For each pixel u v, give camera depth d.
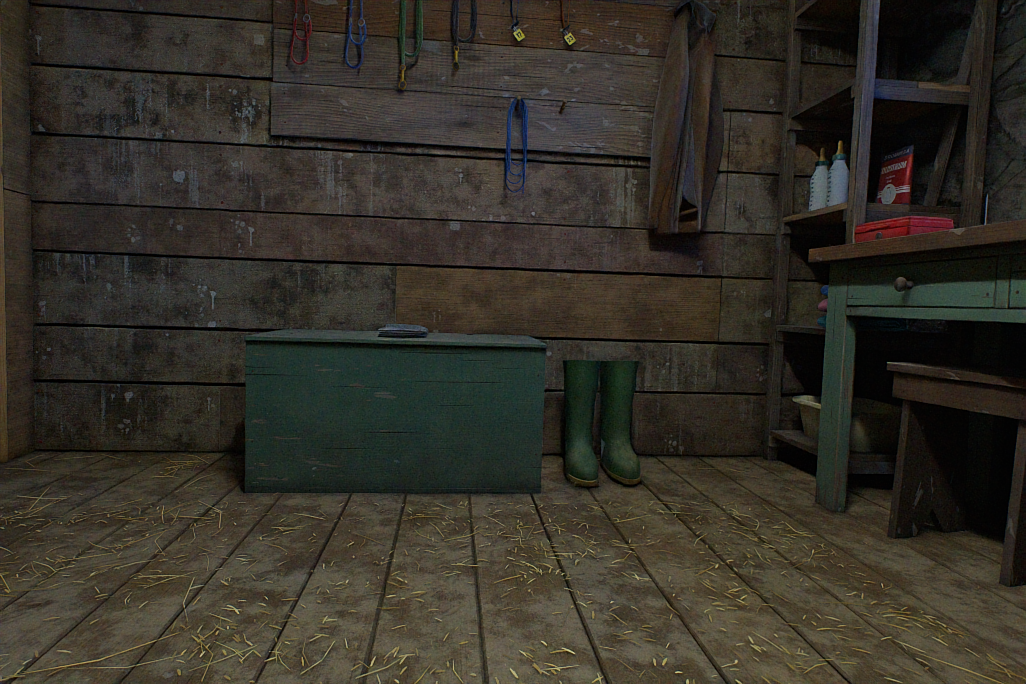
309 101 2.084
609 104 2.190
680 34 2.091
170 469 1.941
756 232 2.294
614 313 2.262
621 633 1.060
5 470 1.875
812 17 2.187
